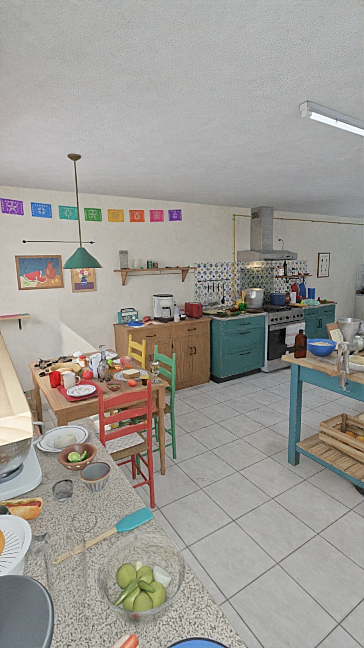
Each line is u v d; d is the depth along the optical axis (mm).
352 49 1258
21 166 2593
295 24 1117
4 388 290
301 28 1137
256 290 4692
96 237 3731
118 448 2039
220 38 1177
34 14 1042
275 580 1637
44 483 1064
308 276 5833
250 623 1445
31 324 3483
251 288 4797
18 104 1612
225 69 1366
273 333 4557
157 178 3063
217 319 4180
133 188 3436
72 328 3720
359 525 1962
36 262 3414
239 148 2316
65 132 1962
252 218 4890
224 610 1502
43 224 3419
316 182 3386
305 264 5741
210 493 2269
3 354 405
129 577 683
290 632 1406
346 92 1580
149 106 1668
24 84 1438
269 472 2478
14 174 2809
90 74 1376
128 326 3768
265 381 4366
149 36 1157
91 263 2416
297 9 1051
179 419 3362
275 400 3760
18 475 1056
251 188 3582
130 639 580
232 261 4850
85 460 1099
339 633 1398
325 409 3500
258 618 1465
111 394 2166
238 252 4838
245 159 2567
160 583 678
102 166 2650
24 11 1029
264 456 2683
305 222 5603
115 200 3793
